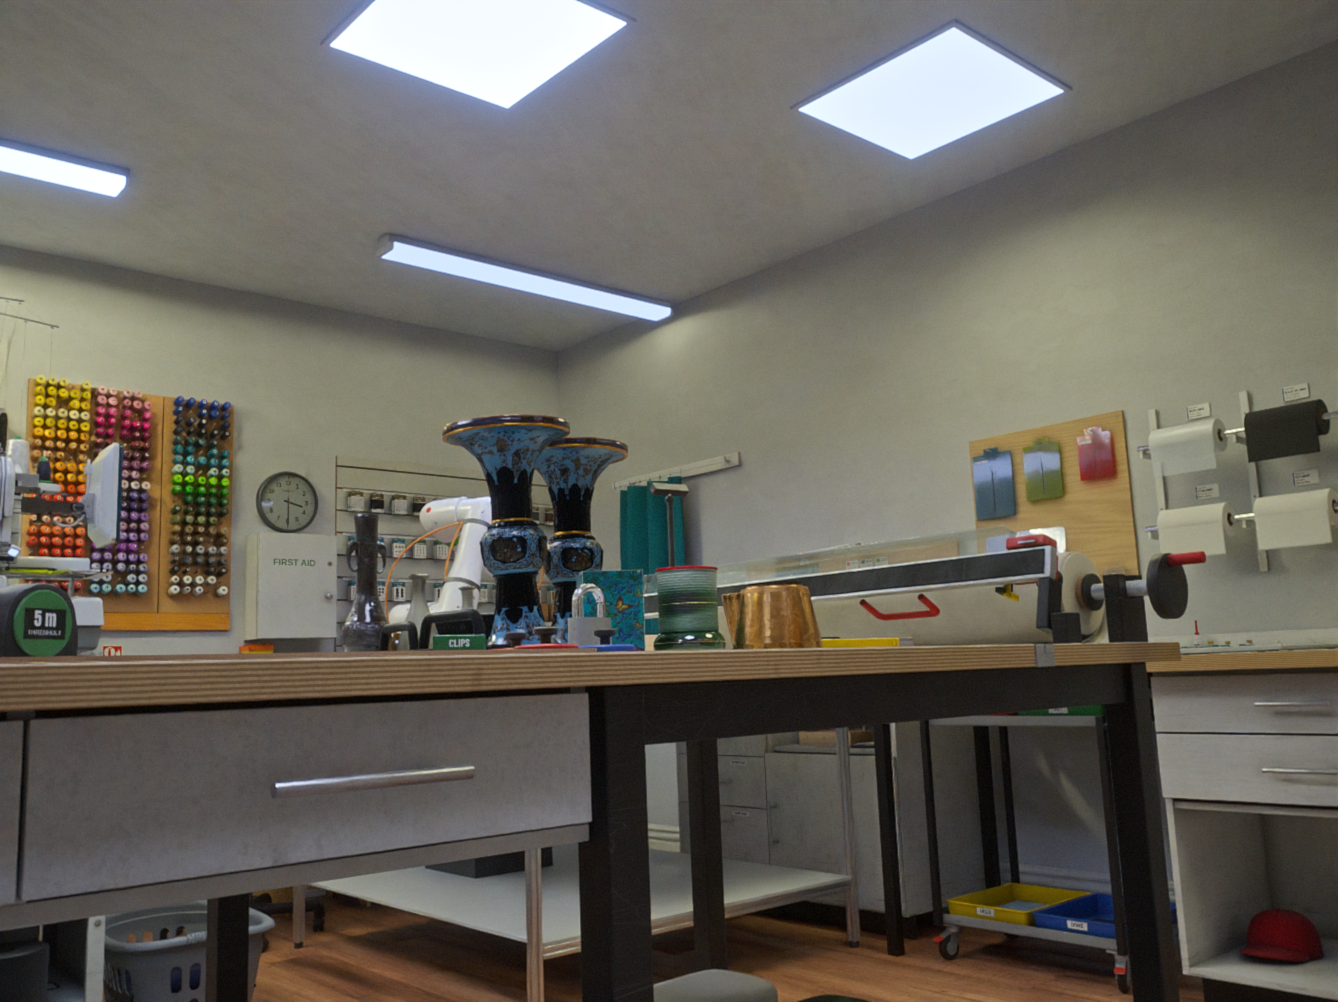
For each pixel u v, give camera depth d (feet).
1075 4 10.452
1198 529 11.401
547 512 20.003
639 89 11.669
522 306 18.283
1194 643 11.586
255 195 13.818
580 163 13.292
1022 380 13.587
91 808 2.597
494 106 11.822
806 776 13.531
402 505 18.088
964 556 5.869
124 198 13.763
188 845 2.723
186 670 2.643
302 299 17.562
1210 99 12.128
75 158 12.629
